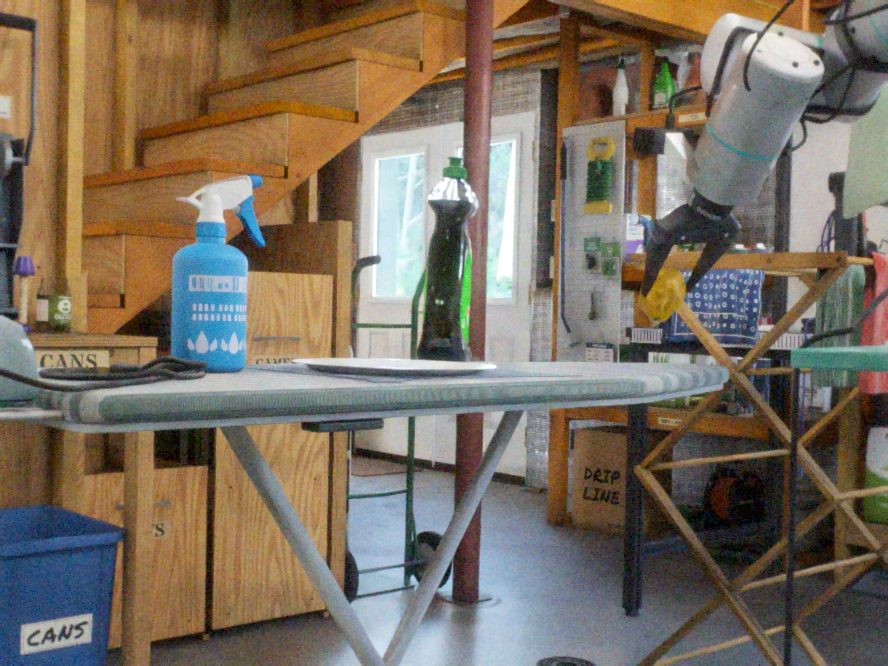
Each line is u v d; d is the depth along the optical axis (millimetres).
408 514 3925
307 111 3430
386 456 7240
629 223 4985
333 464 3538
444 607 3696
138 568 2439
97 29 4026
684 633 1864
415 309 3903
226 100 4124
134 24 4020
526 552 4573
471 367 1347
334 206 7828
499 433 1494
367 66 3571
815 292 1682
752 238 5385
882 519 4057
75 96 2706
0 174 2577
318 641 3286
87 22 4001
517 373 1343
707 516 4983
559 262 5151
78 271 2726
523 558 4460
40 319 2609
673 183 5728
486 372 1345
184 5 4243
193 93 4280
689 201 1489
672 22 4326
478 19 3713
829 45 1364
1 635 2290
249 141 3531
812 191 4078
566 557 4497
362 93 3562
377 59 3596
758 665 3160
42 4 2707
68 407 924
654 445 5012
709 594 3954
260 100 3955
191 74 4271
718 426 4528
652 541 3726
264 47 4474
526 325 6321
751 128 1366
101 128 4048
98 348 2367
